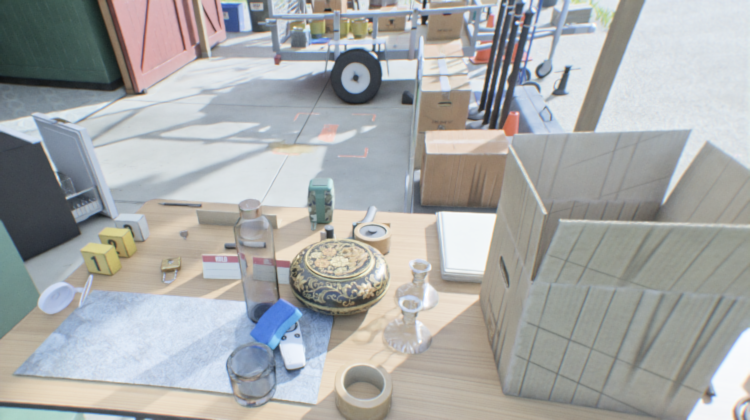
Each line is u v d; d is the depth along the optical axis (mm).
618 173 868
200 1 6096
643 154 849
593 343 755
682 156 3215
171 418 850
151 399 880
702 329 710
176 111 4599
